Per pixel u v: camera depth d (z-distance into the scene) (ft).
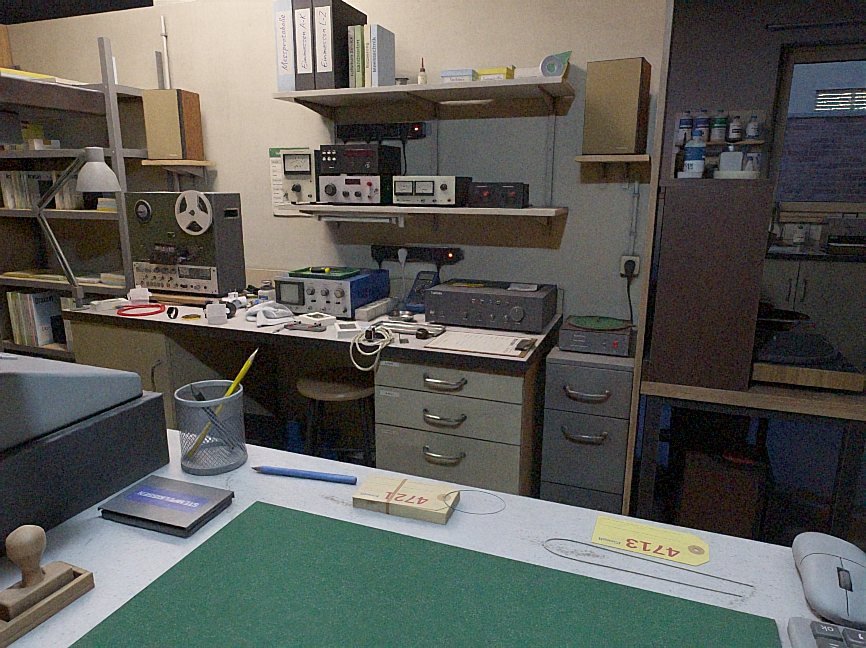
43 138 9.965
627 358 6.225
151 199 8.094
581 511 2.157
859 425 4.795
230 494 2.175
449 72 6.783
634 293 7.375
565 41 7.047
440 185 6.867
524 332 6.757
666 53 4.697
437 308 7.027
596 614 1.627
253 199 9.088
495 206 6.866
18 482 1.902
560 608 1.650
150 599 1.677
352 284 7.215
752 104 13.704
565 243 7.548
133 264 8.457
